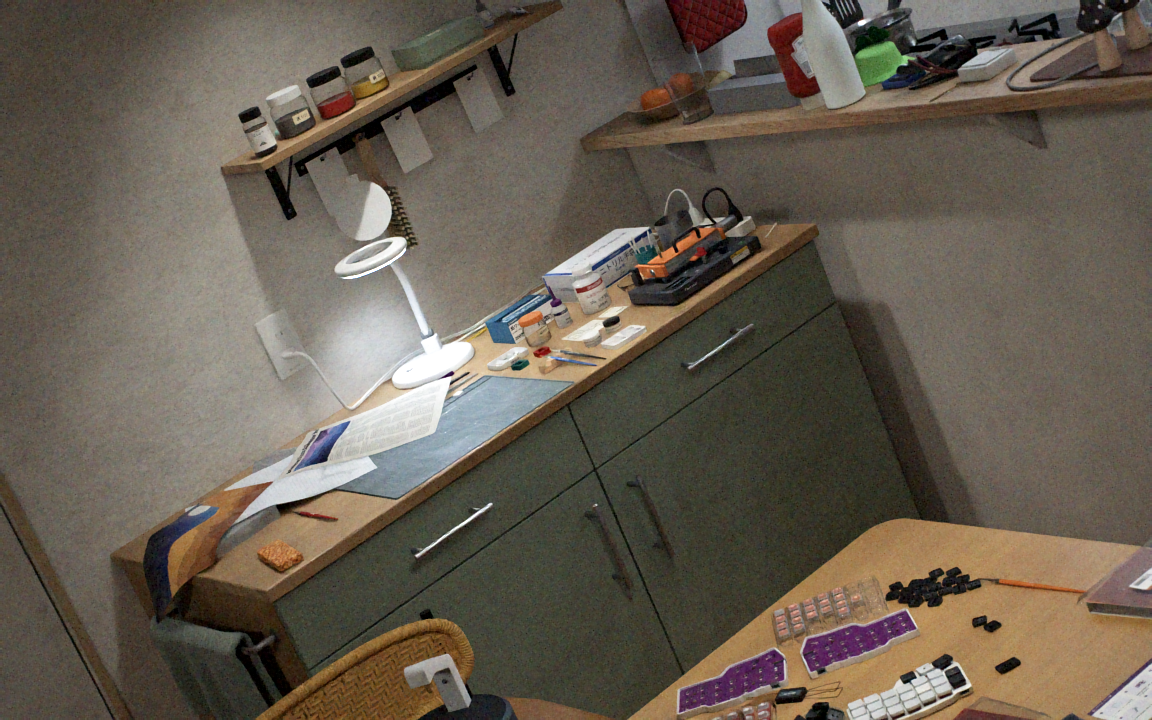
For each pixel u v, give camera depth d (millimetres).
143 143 3923
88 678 3908
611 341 3864
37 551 3819
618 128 4425
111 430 3900
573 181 4479
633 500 3849
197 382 3996
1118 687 2315
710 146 4334
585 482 3787
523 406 3746
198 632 3607
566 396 3745
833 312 4116
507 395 3837
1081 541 2646
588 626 3798
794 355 4062
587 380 3771
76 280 3855
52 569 3836
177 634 3663
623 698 3847
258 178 4058
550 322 4152
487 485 3668
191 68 3974
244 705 3539
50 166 3822
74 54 3844
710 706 2608
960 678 2426
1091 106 3537
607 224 4532
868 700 2461
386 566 3556
